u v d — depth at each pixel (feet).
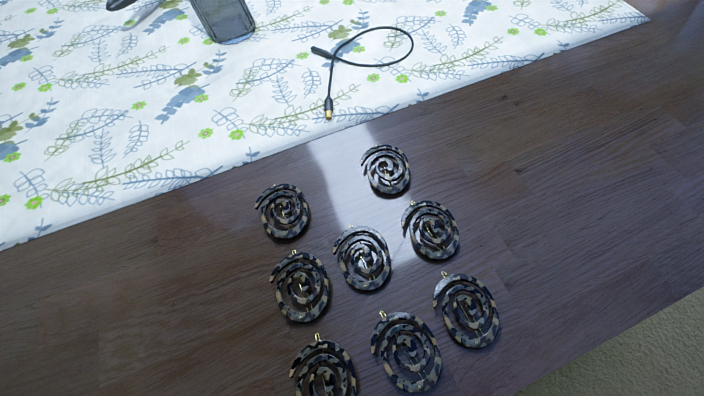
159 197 1.341
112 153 1.458
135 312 1.117
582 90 1.568
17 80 1.717
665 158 1.363
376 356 1.029
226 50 1.789
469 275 1.104
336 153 1.425
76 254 1.228
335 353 1.037
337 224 1.258
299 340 1.059
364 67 1.689
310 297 1.087
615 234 1.205
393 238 1.223
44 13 2.015
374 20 1.883
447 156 1.400
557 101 1.538
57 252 1.234
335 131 1.483
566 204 1.271
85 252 1.231
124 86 1.671
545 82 1.601
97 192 1.358
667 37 1.740
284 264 1.142
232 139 1.477
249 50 1.783
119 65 1.753
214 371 1.022
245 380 1.007
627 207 1.258
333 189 1.336
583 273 1.138
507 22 1.838
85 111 1.591
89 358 1.050
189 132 1.505
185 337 1.073
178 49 1.805
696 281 1.114
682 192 1.283
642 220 1.229
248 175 1.382
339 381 0.998
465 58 1.700
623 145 1.402
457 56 1.710
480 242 1.205
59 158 1.452
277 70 1.697
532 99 1.548
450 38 1.784
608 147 1.399
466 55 1.711
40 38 1.891
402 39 1.791
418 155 1.407
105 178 1.392
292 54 1.756
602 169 1.345
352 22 1.880
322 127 1.497
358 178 1.358
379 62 1.704
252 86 1.643
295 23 1.891
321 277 1.158
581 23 1.815
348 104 1.563
